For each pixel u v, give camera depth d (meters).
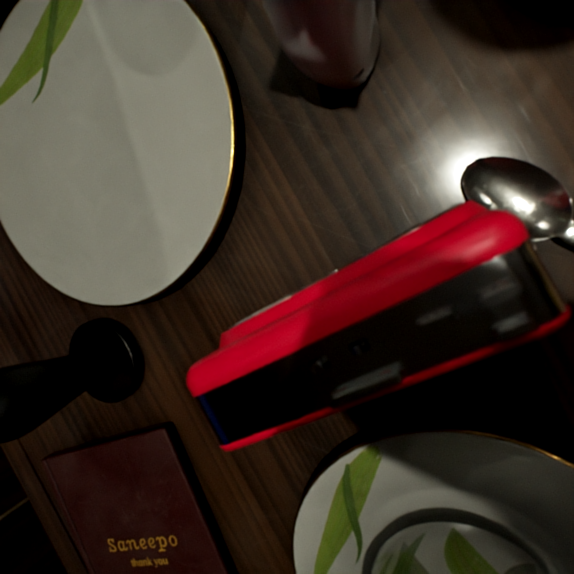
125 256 0.235
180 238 0.216
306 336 0.117
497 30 0.157
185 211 0.213
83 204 0.242
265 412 0.128
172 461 0.248
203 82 0.194
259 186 0.206
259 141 0.202
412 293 0.104
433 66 0.167
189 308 0.236
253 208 0.210
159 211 0.221
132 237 0.231
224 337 0.153
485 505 0.183
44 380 0.204
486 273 0.096
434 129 0.171
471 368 0.183
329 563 0.215
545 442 0.177
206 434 0.249
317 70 0.147
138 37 0.206
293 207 0.201
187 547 0.257
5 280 0.294
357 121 0.183
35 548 0.729
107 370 0.250
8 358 0.309
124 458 0.263
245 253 0.216
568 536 0.170
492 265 0.095
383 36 0.172
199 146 0.203
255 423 0.130
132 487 0.266
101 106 0.224
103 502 0.280
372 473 0.196
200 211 0.208
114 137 0.224
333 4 0.116
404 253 0.115
